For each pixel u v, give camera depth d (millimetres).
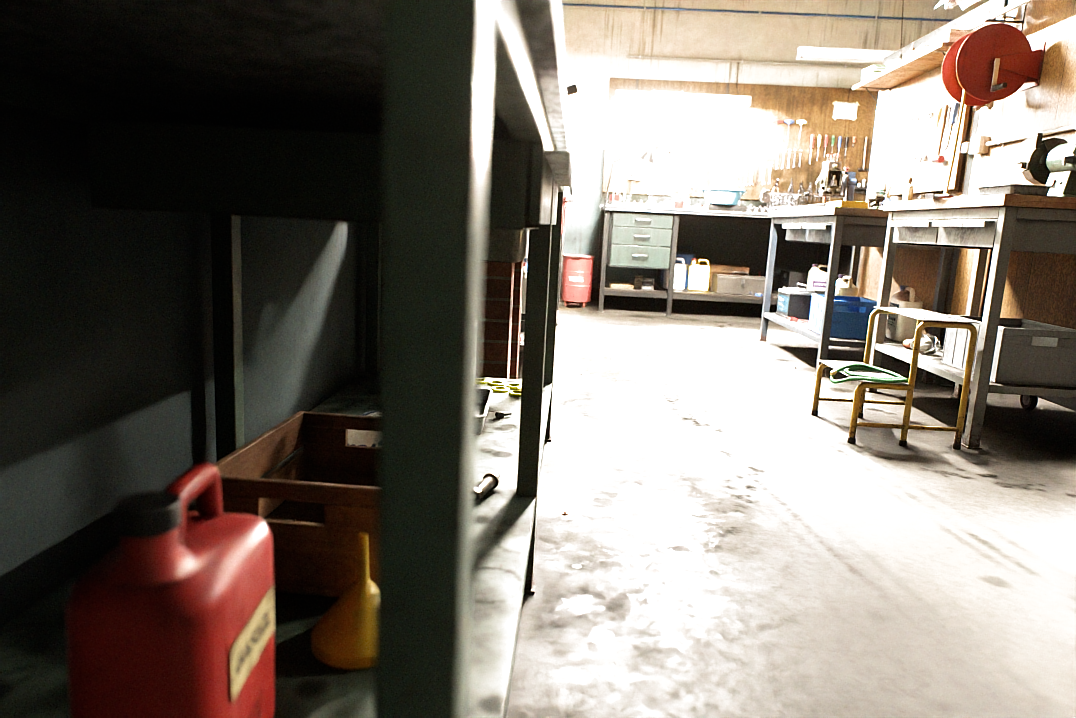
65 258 1033
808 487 2172
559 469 2216
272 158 950
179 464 1375
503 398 2215
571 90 2275
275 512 1265
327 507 996
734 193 6168
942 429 2652
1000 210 2567
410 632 344
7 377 939
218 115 1169
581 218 7214
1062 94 3016
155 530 579
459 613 343
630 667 1235
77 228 1054
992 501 2135
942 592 1560
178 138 951
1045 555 1777
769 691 1190
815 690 1199
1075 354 2648
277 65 739
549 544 1693
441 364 321
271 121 1211
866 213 3746
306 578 1016
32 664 837
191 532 674
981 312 3515
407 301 317
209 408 1479
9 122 917
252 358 1667
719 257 7217
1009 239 2553
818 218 4059
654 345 4685
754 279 6516
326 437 1350
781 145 6981
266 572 708
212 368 1481
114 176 963
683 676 1218
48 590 1038
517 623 979
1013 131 3342
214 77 827
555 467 2232
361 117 1102
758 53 6884
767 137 6974
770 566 1640
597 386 3395
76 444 1080
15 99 833
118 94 997
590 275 6636
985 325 2617
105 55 734
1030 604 1528
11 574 966
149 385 1260
